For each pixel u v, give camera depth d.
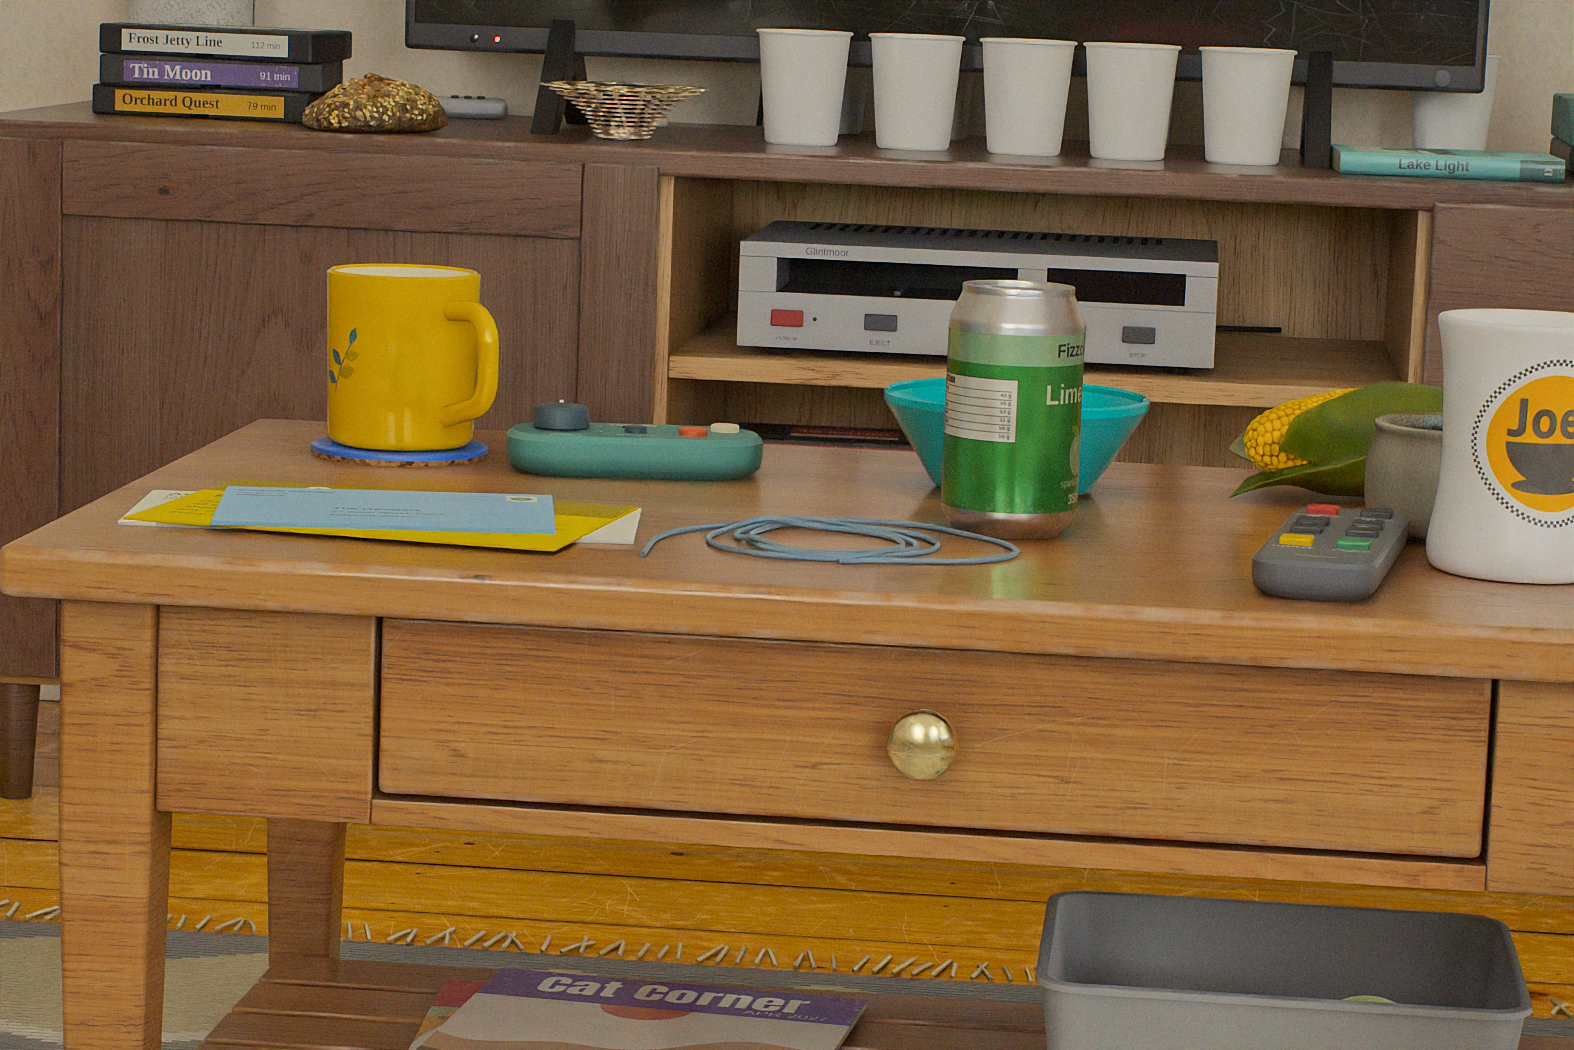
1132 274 3.160
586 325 3.160
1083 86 3.554
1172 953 2.116
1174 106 3.417
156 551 1.795
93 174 3.183
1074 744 1.790
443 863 3.133
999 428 1.916
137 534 1.842
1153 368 3.225
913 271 3.282
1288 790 1.783
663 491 2.050
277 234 3.182
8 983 2.715
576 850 3.195
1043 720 1.790
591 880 3.096
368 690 1.820
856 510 2.009
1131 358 3.170
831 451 2.234
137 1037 1.850
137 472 3.222
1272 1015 1.925
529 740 1.815
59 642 3.241
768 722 1.803
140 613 1.818
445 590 1.778
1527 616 1.764
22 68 3.649
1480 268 3.084
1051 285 1.958
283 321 3.192
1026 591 1.779
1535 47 3.509
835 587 1.769
